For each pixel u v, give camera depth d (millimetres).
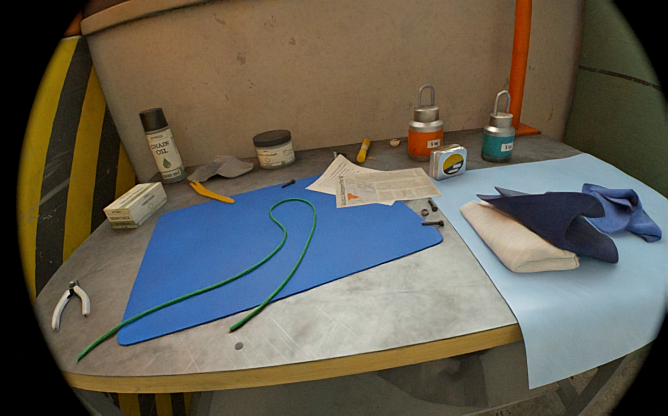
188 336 333
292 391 853
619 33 655
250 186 699
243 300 376
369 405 797
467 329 309
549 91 926
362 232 483
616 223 415
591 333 294
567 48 857
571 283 337
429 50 831
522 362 846
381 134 944
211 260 456
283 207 585
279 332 331
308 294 378
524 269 363
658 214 431
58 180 588
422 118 684
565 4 786
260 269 427
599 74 774
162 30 722
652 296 297
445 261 406
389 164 731
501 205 410
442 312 333
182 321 351
